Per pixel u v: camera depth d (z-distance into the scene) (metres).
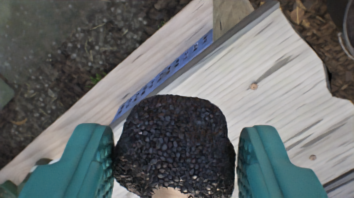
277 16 0.259
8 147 1.414
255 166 0.085
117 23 1.114
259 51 0.272
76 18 1.116
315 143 0.307
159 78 0.875
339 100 0.287
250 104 0.296
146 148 0.090
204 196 0.087
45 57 1.194
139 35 1.127
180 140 0.088
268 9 0.260
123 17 1.102
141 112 0.095
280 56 0.273
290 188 0.076
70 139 0.095
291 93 0.286
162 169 0.087
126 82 0.946
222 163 0.091
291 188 0.076
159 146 0.088
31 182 0.077
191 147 0.087
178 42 0.876
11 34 1.163
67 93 1.260
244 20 0.282
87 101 0.987
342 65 1.116
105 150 0.100
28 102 1.294
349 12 0.835
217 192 0.090
